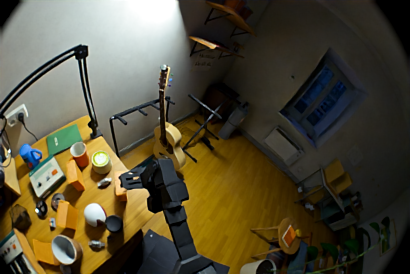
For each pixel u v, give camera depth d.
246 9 0.773
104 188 0.481
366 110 1.006
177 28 0.752
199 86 1.772
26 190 0.246
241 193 1.682
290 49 1.443
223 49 0.992
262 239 1.314
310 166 2.054
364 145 1.196
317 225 1.794
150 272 0.406
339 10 0.503
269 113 2.138
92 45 0.420
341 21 0.633
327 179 1.582
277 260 1.137
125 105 0.946
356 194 1.464
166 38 0.764
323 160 1.848
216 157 1.930
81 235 0.312
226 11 0.719
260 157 2.381
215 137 2.189
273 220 1.562
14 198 0.171
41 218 0.239
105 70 0.597
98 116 0.779
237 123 2.009
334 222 1.719
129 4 0.382
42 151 0.394
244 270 0.927
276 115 2.082
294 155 2.084
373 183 1.126
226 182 1.709
